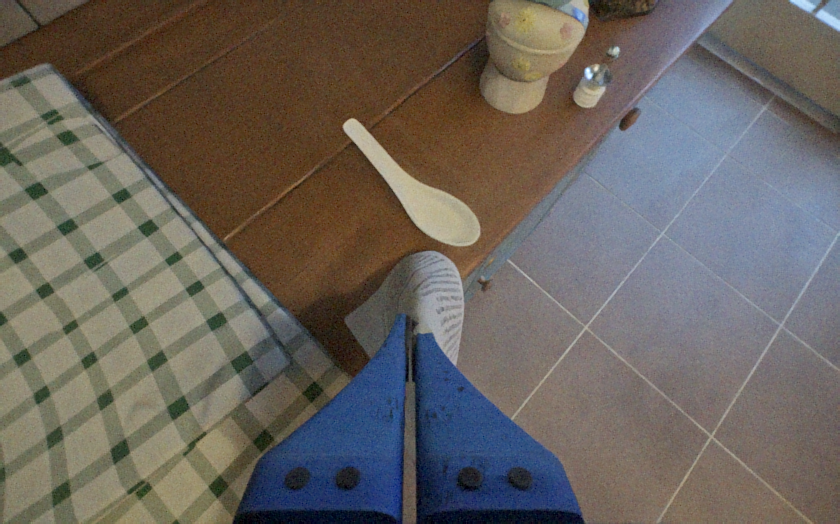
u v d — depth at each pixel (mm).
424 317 138
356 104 386
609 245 1353
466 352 1210
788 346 1271
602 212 1393
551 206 1065
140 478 231
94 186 327
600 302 1285
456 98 395
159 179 344
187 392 257
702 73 1630
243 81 387
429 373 108
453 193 360
